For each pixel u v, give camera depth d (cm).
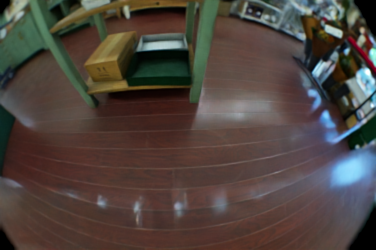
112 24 124.8
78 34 122.1
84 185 40.7
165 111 59.6
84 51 91.1
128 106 60.4
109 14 137.7
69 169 42.9
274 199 40.5
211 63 79.4
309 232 27.7
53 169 41.3
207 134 54.8
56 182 38.6
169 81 49.4
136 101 61.9
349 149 49.6
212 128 56.3
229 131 55.9
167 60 59.8
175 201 41.4
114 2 21.5
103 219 35.1
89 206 36.7
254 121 59.0
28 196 29.3
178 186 44.2
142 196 41.6
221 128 56.5
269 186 43.6
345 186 34.8
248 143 53.3
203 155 50.4
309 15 53.7
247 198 41.7
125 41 51.2
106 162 46.7
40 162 41.3
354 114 52.3
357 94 107.2
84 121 55.3
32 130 49.5
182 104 61.9
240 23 137.9
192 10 52.2
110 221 35.2
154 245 32.3
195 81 49.8
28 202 27.4
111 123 55.5
